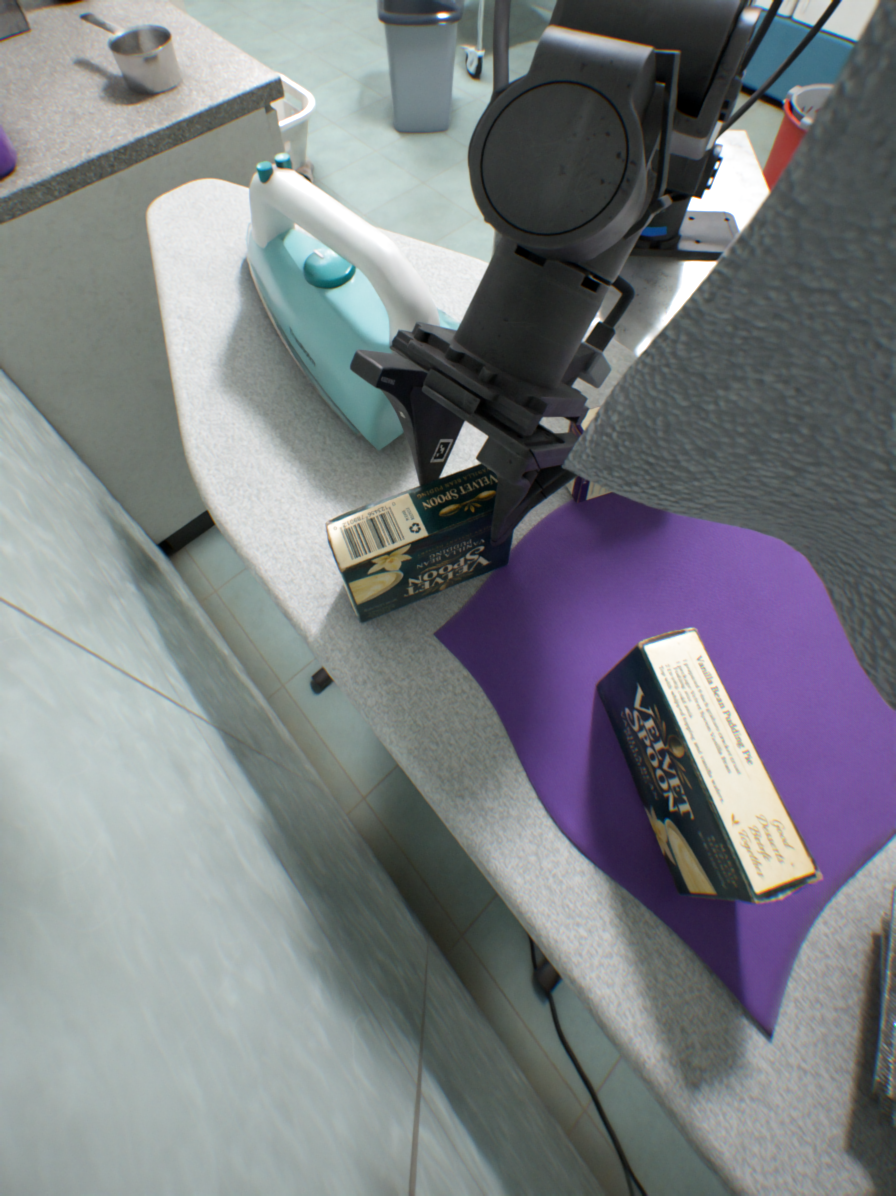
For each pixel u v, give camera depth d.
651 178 0.265
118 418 1.025
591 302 0.285
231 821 0.351
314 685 1.211
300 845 0.494
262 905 0.299
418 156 2.185
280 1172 0.162
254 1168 0.153
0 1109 0.101
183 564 1.355
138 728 0.309
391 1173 0.228
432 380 0.282
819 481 0.124
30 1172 0.097
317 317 0.482
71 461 0.863
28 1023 0.119
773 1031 0.299
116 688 0.321
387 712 0.385
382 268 0.411
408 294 0.412
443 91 2.138
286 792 0.618
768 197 0.095
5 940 0.128
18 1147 0.099
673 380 0.134
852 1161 0.275
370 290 0.487
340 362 0.468
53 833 0.171
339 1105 0.226
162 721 0.361
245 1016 0.204
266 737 0.778
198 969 0.196
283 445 0.499
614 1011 0.306
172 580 1.073
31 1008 0.122
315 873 0.473
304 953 0.310
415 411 0.336
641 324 0.637
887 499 0.116
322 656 0.408
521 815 0.353
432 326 0.314
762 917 0.324
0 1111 0.101
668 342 0.129
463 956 0.979
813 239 0.096
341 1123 0.217
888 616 0.135
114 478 1.104
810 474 0.124
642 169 0.205
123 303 0.899
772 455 0.126
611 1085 0.898
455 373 0.274
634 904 0.329
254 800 0.449
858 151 0.084
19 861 0.149
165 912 0.201
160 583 0.861
